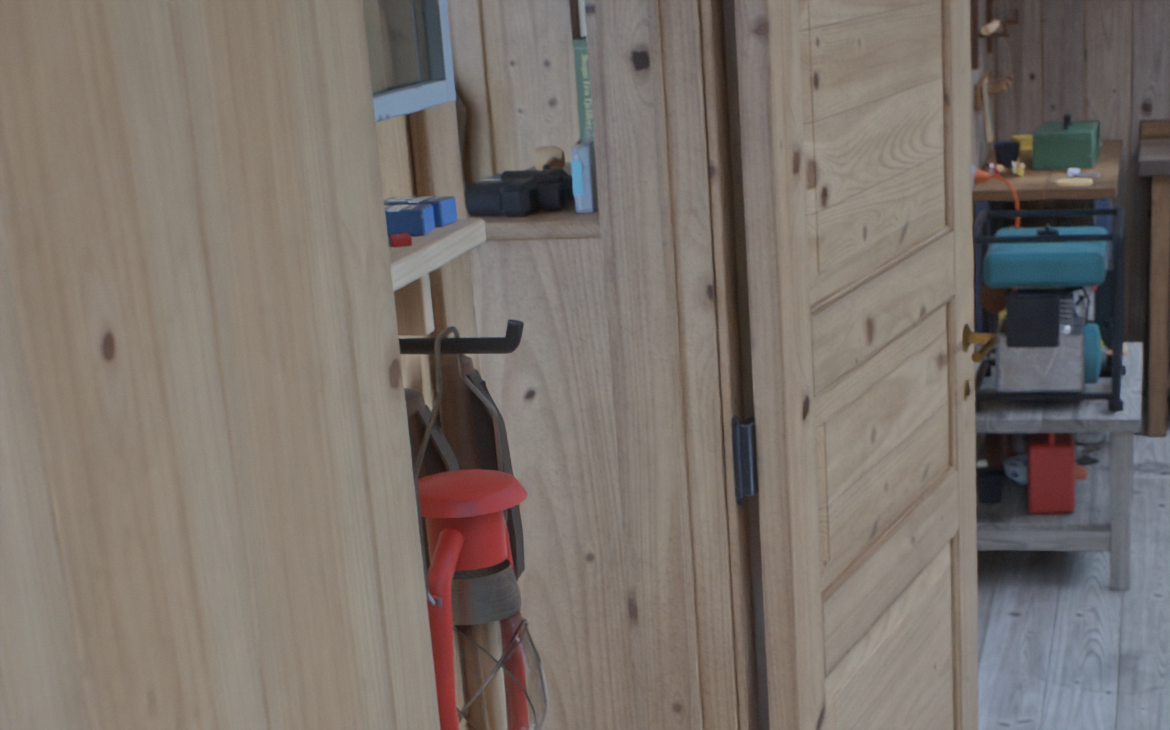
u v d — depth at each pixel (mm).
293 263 772
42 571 585
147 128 650
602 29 2373
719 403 2507
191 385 683
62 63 595
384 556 954
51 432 590
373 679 862
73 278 602
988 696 4590
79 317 606
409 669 989
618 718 2841
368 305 930
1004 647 4881
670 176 2417
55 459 592
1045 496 5279
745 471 2534
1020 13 6827
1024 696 4580
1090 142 6187
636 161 2418
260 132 740
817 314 2592
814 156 2548
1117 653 4806
